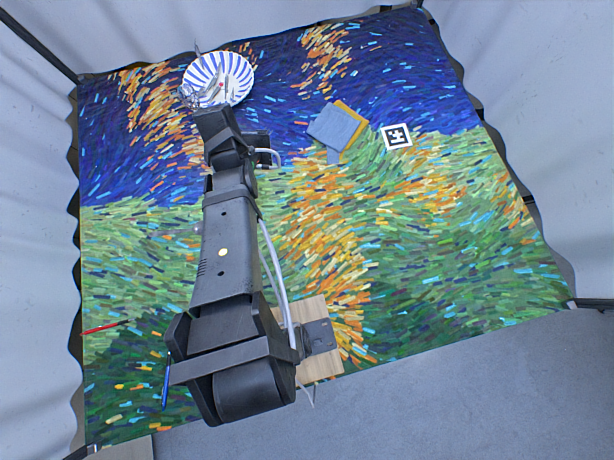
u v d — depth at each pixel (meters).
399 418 1.176
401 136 0.763
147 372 0.607
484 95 0.770
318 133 0.750
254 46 0.867
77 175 1.116
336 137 0.743
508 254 0.664
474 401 1.188
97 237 0.699
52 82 0.782
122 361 0.615
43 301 0.568
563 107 0.569
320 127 0.752
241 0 0.770
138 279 0.666
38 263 0.596
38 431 0.512
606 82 0.481
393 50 0.851
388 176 0.730
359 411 1.186
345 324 0.627
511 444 1.141
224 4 0.768
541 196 0.681
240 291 0.218
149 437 1.093
